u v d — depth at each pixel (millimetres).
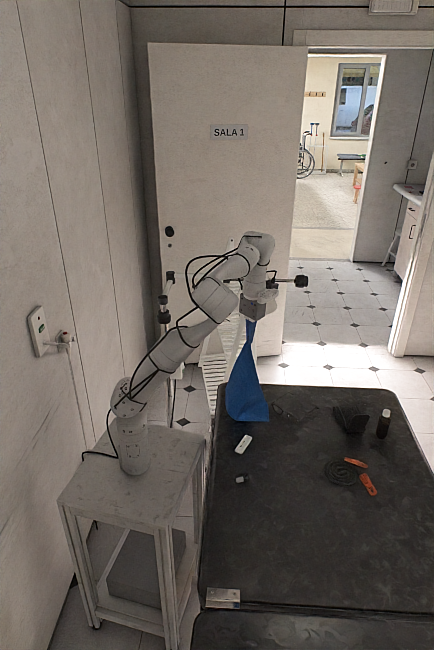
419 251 2933
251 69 2364
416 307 3137
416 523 1261
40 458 1476
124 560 1641
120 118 2261
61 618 1692
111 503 1294
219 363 3050
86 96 1776
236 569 1140
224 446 1526
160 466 1421
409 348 3307
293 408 1703
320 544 1200
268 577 1123
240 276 1209
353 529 1241
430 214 2798
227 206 2707
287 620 1019
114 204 2210
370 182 4662
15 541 1326
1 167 1178
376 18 2324
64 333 1574
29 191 1335
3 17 1162
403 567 1147
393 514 1286
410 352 3324
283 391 1800
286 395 1776
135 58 2480
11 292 1252
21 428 1338
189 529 2034
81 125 1734
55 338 1560
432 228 2841
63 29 1536
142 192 2803
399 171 4591
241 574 1129
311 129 9628
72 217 1676
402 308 3182
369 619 1034
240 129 2500
